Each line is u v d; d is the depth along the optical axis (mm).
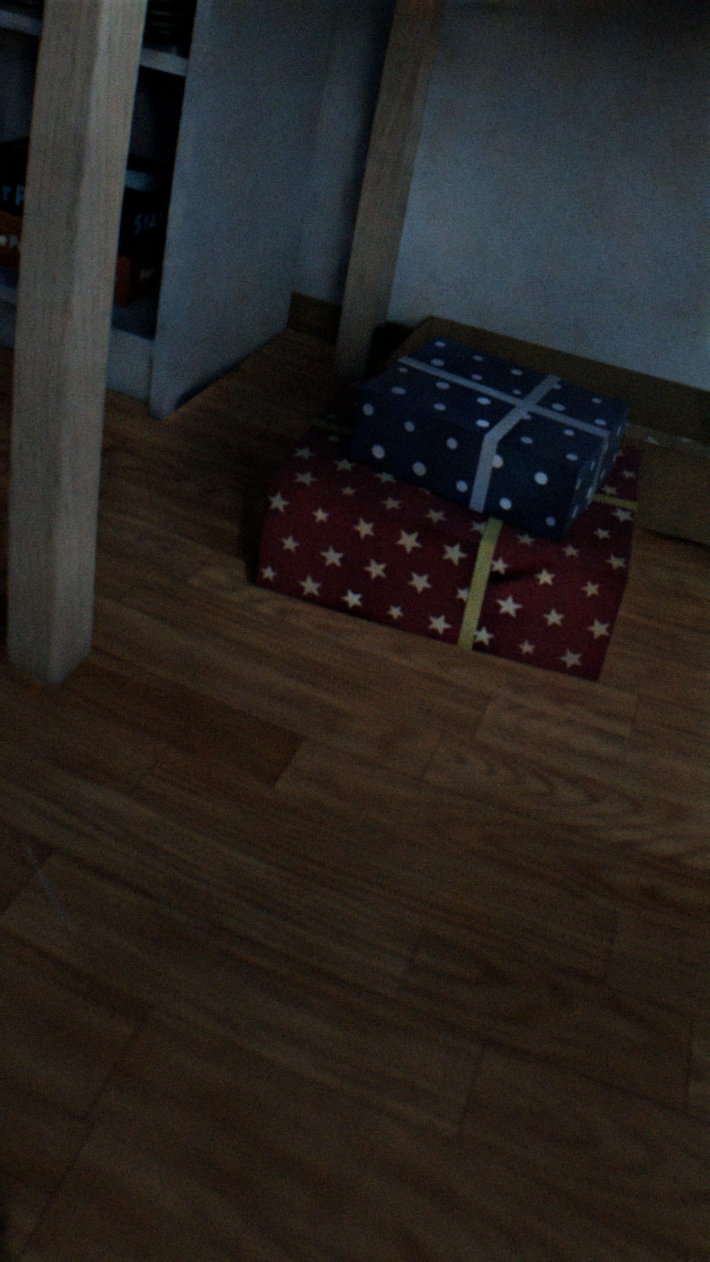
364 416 856
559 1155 435
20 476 631
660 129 1206
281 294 1291
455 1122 440
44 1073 424
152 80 1307
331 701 715
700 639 876
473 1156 428
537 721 739
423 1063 464
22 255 603
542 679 788
